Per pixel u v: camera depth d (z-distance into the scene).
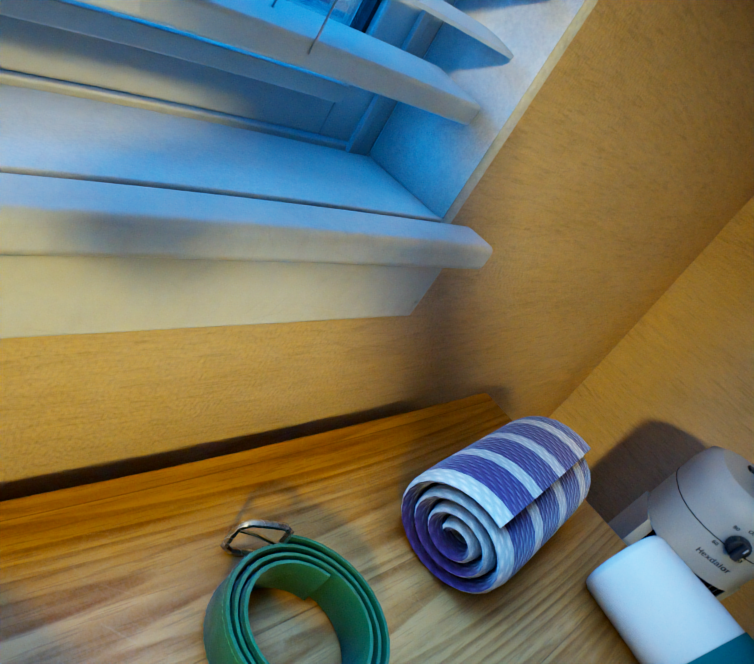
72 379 0.329
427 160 0.422
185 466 0.392
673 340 0.962
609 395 1.046
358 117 0.430
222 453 0.487
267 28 0.258
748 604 0.885
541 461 0.436
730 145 0.646
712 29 0.437
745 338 0.882
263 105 0.379
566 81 0.380
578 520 0.534
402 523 0.435
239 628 0.284
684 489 0.710
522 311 0.634
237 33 0.254
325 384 0.498
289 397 0.480
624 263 0.724
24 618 0.273
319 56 0.284
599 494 1.061
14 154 0.233
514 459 0.426
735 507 0.651
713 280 0.913
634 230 0.660
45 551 0.305
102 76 0.310
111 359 0.335
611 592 0.425
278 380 0.451
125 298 0.289
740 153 0.687
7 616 0.270
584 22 0.346
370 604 0.328
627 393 1.022
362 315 0.422
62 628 0.277
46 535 0.312
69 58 0.293
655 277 0.863
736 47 0.481
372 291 0.406
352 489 0.442
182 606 0.314
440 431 0.551
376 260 0.345
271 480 0.415
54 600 0.287
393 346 0.517
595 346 0.945
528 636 0.397
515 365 0.759
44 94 0.291
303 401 0.498
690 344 0.942
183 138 0.322
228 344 0.385
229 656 0.277
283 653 0.316
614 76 0.407
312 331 0.428
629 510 0.801
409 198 0.419
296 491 0.417
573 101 0.401
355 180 0.396
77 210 0.222
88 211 0.225
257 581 0.321
